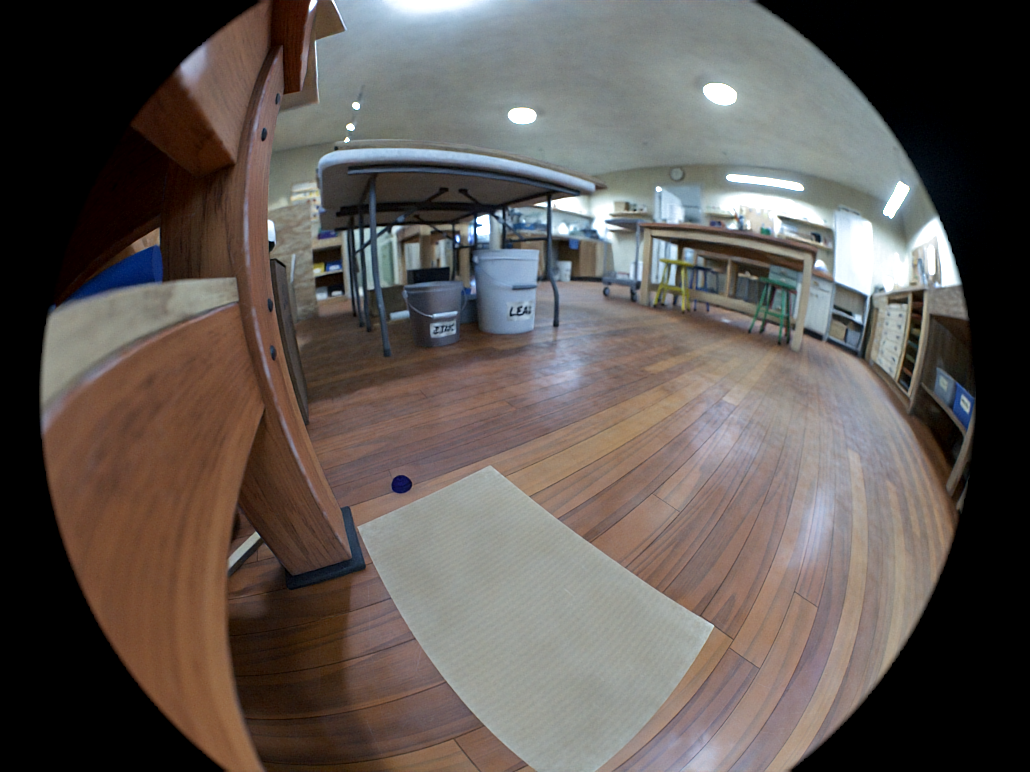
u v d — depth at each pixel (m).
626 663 0.180
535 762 0.095
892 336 0.804
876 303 1.201
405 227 2.398
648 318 1.774
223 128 0.051
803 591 0.175
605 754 0.093
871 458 0.333
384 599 0.250
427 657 0.196
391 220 1.743
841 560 0.176
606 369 0.875
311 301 2.097
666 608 0.228
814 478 0.351
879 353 1.122
